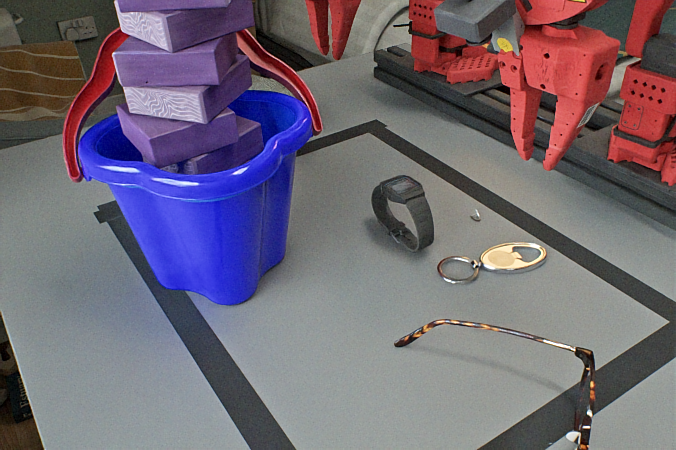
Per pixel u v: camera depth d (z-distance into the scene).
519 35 0.405
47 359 0.476
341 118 0.809
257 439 0.412
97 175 0.439
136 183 0.433
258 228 0.482
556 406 0.427
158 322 0.506
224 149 0.471
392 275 0.547
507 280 0.537
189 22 0.412
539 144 0.701
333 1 0.602
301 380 0.452
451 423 0.419
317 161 0.718
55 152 0.753
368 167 0.703
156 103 0.442
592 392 0.384
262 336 0.490
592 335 0.482
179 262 0.504
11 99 1.925
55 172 0.713
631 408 0.425
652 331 0.483
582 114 0.409
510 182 0.669
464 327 0.492
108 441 0.414
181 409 0.434
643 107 0.537
